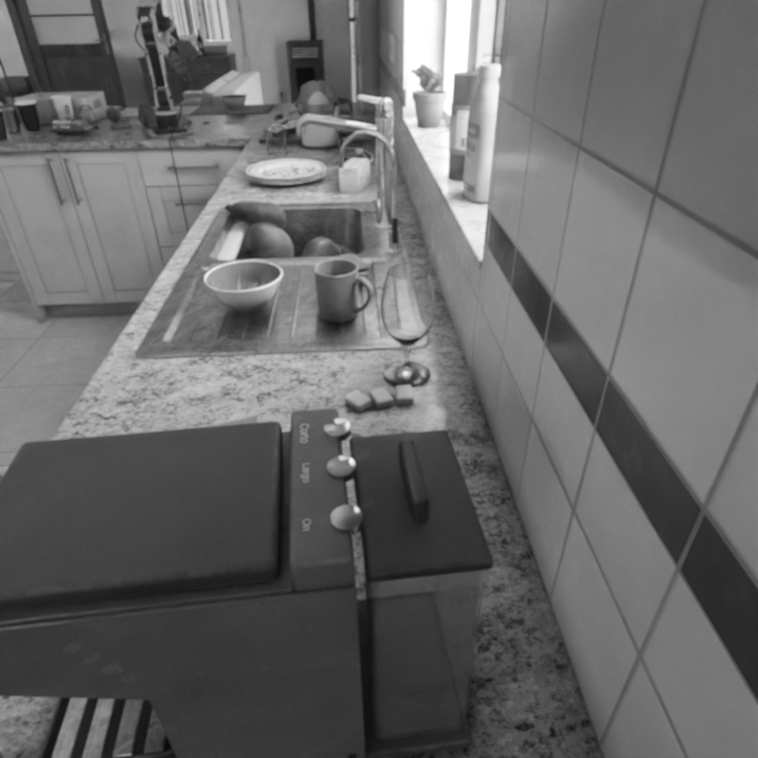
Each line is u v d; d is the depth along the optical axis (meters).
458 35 1.633
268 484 0.355
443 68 1.702
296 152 2.259
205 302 1.143
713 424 0.289
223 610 0.308
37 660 0.312
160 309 1.111
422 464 0.399
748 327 0.261
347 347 0.970
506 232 0.659
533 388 0.582
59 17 7.167
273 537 0.321
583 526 0.465
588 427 0.447
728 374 0.276
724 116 0.271
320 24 7.782
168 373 0.917
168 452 0.382
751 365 0.260
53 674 0.321
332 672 0.355
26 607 0.299
